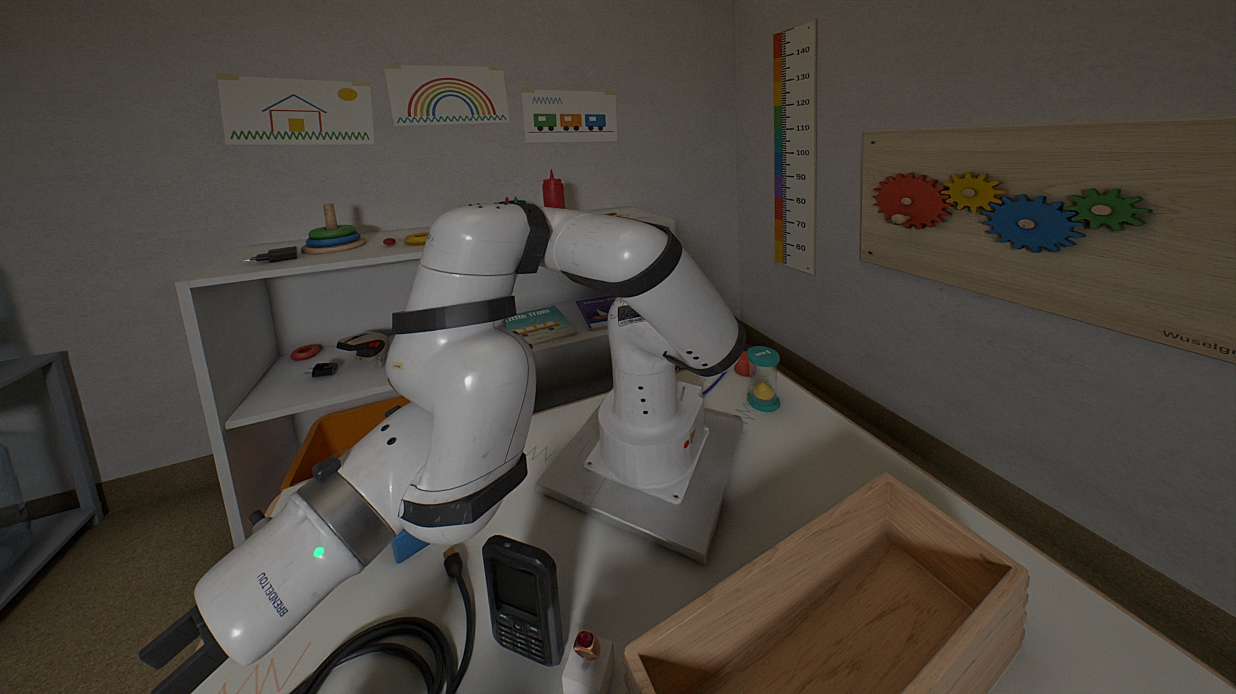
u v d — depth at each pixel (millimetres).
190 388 957
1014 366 806
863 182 1042
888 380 1058
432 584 384
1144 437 657
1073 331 721
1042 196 716
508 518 449
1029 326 778
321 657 331
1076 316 702
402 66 1059
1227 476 587
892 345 1037
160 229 907
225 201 947
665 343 425
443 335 293
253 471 835
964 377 891
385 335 1009
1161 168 601
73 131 838
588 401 647
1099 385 699
